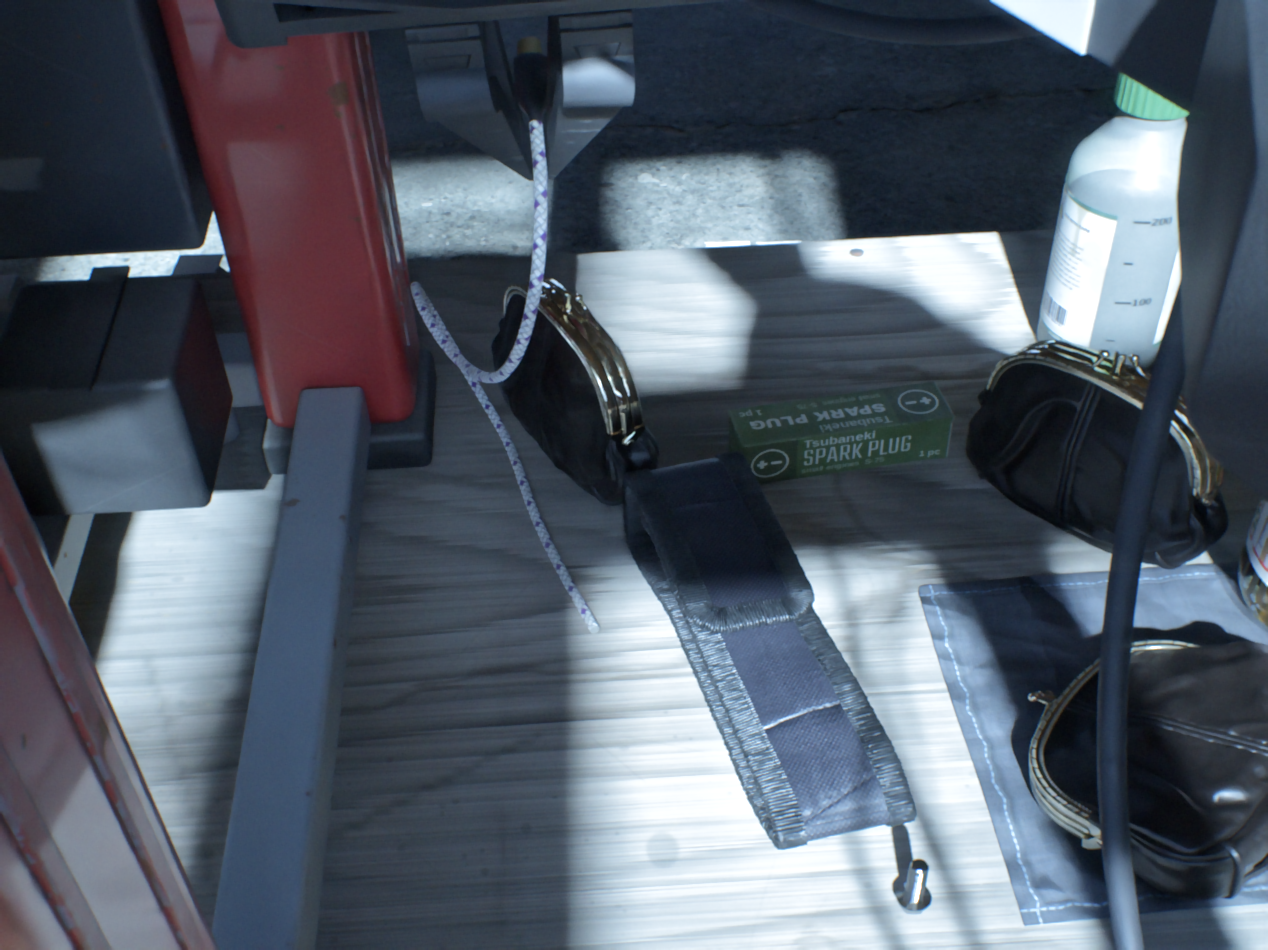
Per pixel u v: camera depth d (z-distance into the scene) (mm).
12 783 197
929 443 670
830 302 768
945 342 741
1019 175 2678
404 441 670
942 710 574
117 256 2571
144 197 579
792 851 530
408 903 519
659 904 516
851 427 657
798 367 730
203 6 529
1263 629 597
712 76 2978
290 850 476
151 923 254
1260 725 519
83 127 557
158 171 572
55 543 585
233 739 573
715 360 736
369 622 616
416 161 2773
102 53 537
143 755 569
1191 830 490
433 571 636
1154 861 495
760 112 2869
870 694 581
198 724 579
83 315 573
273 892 465
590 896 519
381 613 619
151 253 2575
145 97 550
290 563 570
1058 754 533
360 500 621
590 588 626
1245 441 116
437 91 429
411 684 591
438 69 429
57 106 551
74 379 544
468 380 710
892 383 719
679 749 564
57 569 580
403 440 670
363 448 637
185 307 580
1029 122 2813
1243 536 637
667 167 2732
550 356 641
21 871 201
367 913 517
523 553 642
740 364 733
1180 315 217
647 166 2737
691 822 540
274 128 564
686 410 708
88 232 589
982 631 601
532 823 542
